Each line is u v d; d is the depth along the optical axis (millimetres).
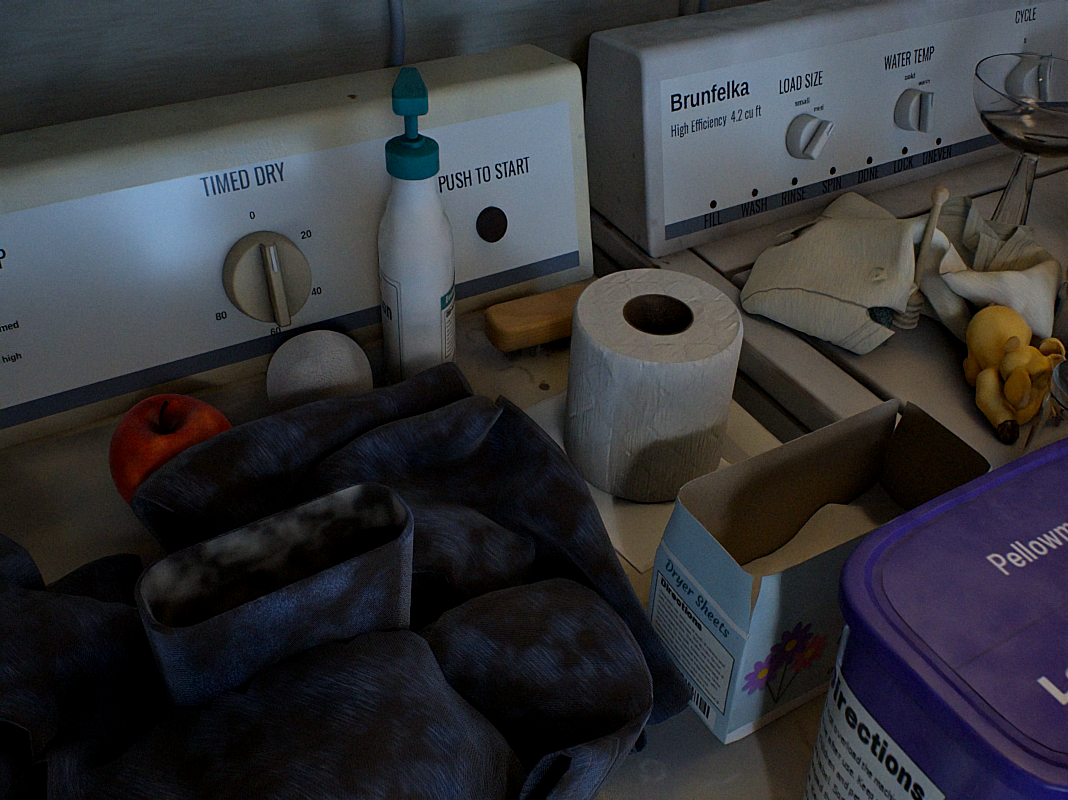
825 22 930
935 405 765
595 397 640
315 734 438
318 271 756
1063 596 393
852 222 836
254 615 438
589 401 647
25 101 790
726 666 512
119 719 473
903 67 992
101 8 785
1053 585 397
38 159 653
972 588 393
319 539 495
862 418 579
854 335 795
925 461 592
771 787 522
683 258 912
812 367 796
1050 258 827
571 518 567
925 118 990
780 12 943
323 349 666
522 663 494
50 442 690
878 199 1013
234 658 446
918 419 585
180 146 685
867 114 987
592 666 493
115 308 693
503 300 844
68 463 676
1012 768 334
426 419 598
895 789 397
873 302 791
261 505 577
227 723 446
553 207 841
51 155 658
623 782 520
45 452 683
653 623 565
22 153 663
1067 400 657
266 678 456
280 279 708
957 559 404
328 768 419
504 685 494
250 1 840
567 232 855
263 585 489
